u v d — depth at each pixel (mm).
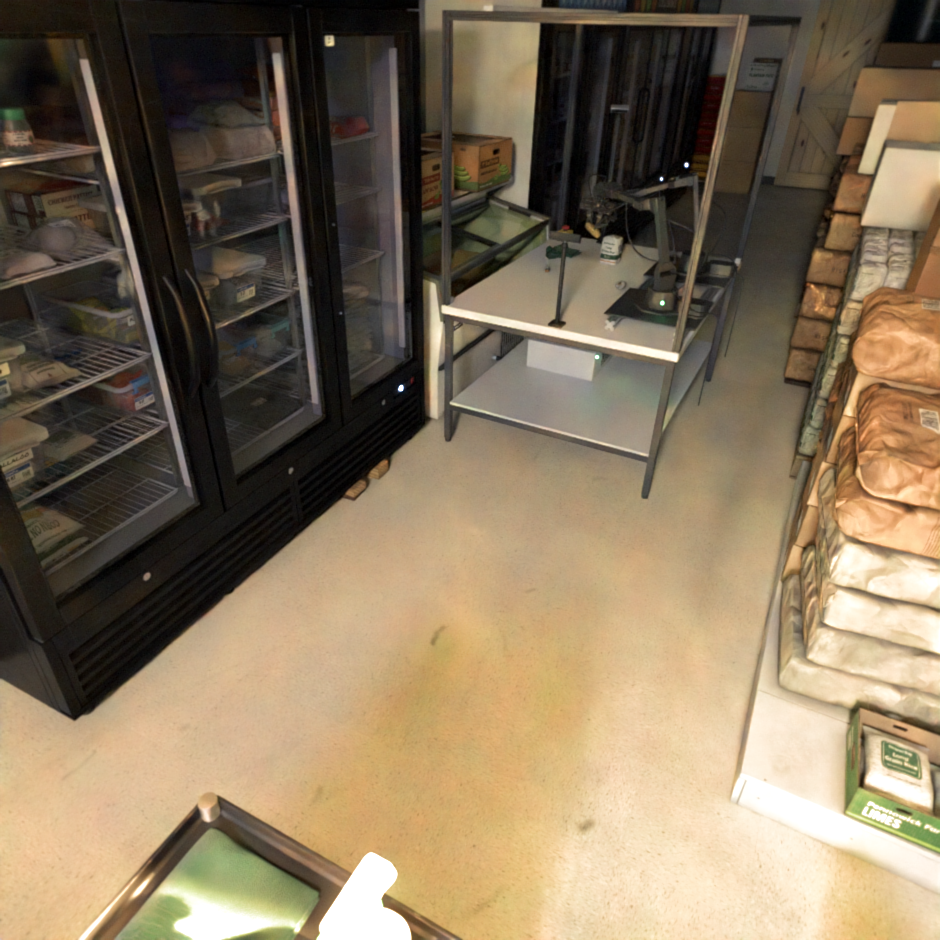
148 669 2231
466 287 3733
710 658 2316
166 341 1931
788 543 2586
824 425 2658
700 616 2478
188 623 2308
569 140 3839
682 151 7552
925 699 1889
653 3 5327
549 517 2952
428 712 2112
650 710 2136
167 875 891
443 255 2962
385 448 3214
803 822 1802
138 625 2120
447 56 2564
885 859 1734
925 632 1765
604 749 2018
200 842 913
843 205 3530
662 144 7058
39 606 1784
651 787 1923
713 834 1818
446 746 2016
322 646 2324
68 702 1955
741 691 2205
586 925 1630
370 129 2787
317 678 2212
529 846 1780
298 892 869
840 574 1788
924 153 2993
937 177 3013
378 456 3161
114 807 1848
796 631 2069
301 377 2794
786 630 2104
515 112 4156
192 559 2252
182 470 2222
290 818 1829
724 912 1662
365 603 2497
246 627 2390
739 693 2198
